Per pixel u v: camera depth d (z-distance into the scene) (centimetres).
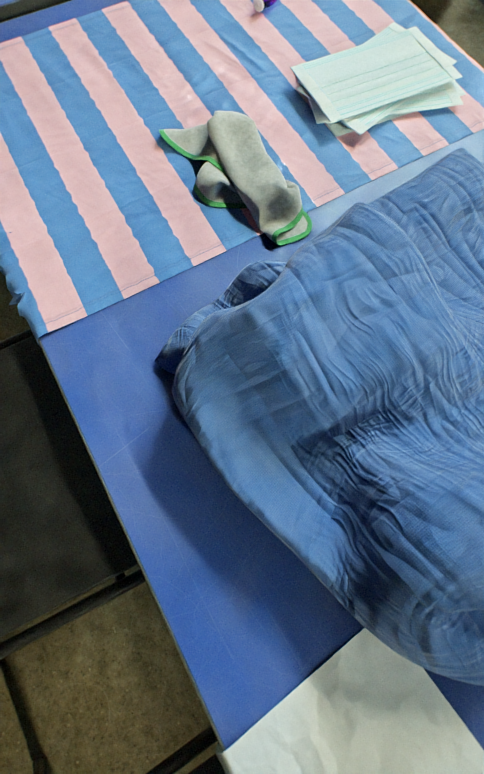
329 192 48.4
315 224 47.0
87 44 56.3
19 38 56.4
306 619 33.8
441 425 34.1
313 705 31.7
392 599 28.2
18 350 73.9
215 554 35.3
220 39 57.0
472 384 34.6
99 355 41.2
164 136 49.7
